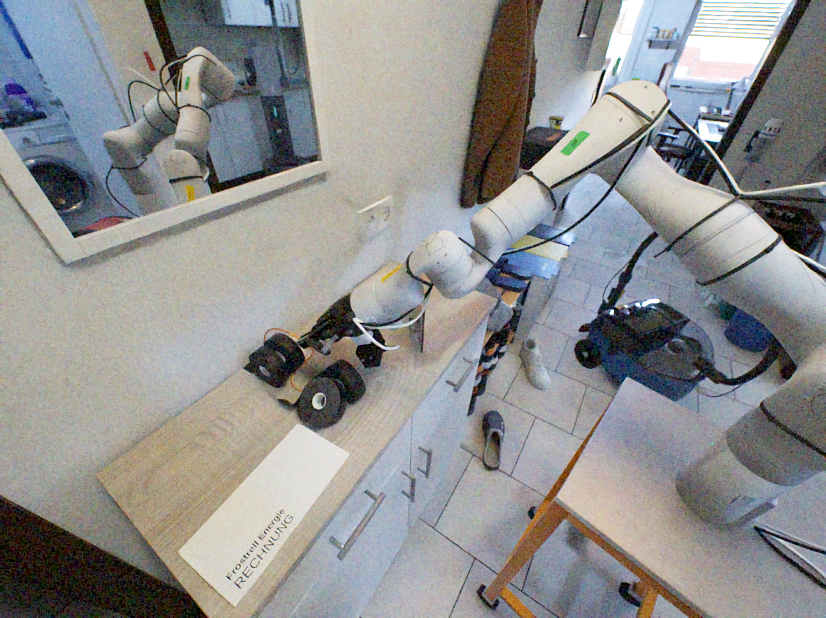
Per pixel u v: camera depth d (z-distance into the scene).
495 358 1.648
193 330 0.586
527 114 1.134
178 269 0.527
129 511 0.484
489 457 1.432
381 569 0.997
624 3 2.111
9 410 0.414
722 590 0.455
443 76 0.933
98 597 0.598
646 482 0.568
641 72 5.143
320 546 0.531
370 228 0.899
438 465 1.152
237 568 0.433
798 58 2.213
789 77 2.278
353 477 0.533
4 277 0.369
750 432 0.437
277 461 0.543
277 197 0.631
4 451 0.423
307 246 0.741
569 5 1.567
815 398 0.363
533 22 0.964
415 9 0.748
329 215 0.762
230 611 0.403
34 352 0.415
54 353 0.432
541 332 2.085
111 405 0.516
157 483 0.515
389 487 0.740
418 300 0.524
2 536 0.440
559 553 1.185
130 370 0.521
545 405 1.669
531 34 0.972
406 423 0.672
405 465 0.785
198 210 0.507
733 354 1.982
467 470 1.408
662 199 0.452
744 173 2.664
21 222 0.365
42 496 0.479
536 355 1.776
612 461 0.596
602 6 2.067
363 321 0.548
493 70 1.014
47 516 0.494
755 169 2.616
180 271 0.531
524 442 1.515
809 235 2.179
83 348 0.458
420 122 0.922
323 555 0.557
